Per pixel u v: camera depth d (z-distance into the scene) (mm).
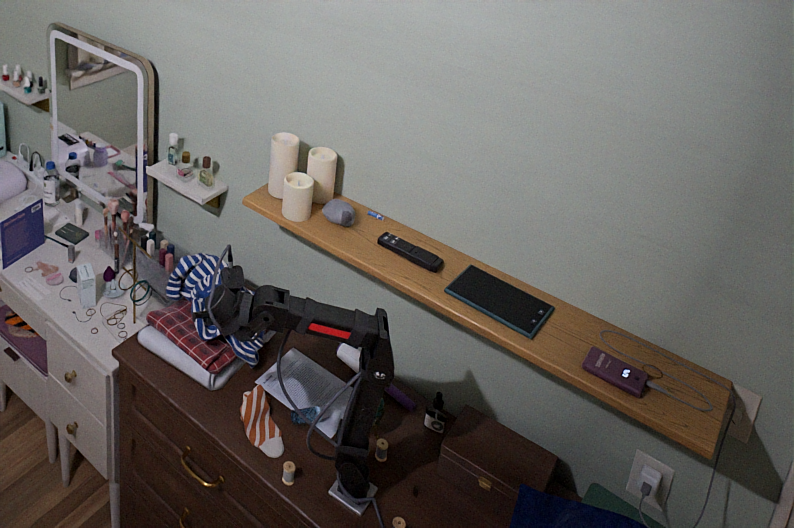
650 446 1474
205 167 2173
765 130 1231
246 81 2080
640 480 1465
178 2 2218
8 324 2557
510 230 1596
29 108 2999
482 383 1725
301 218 1784
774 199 1242
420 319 1815
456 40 1597
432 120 1679
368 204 1858
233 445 1667
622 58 1366
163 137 2404
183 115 2308
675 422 1248
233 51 2093
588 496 1484
